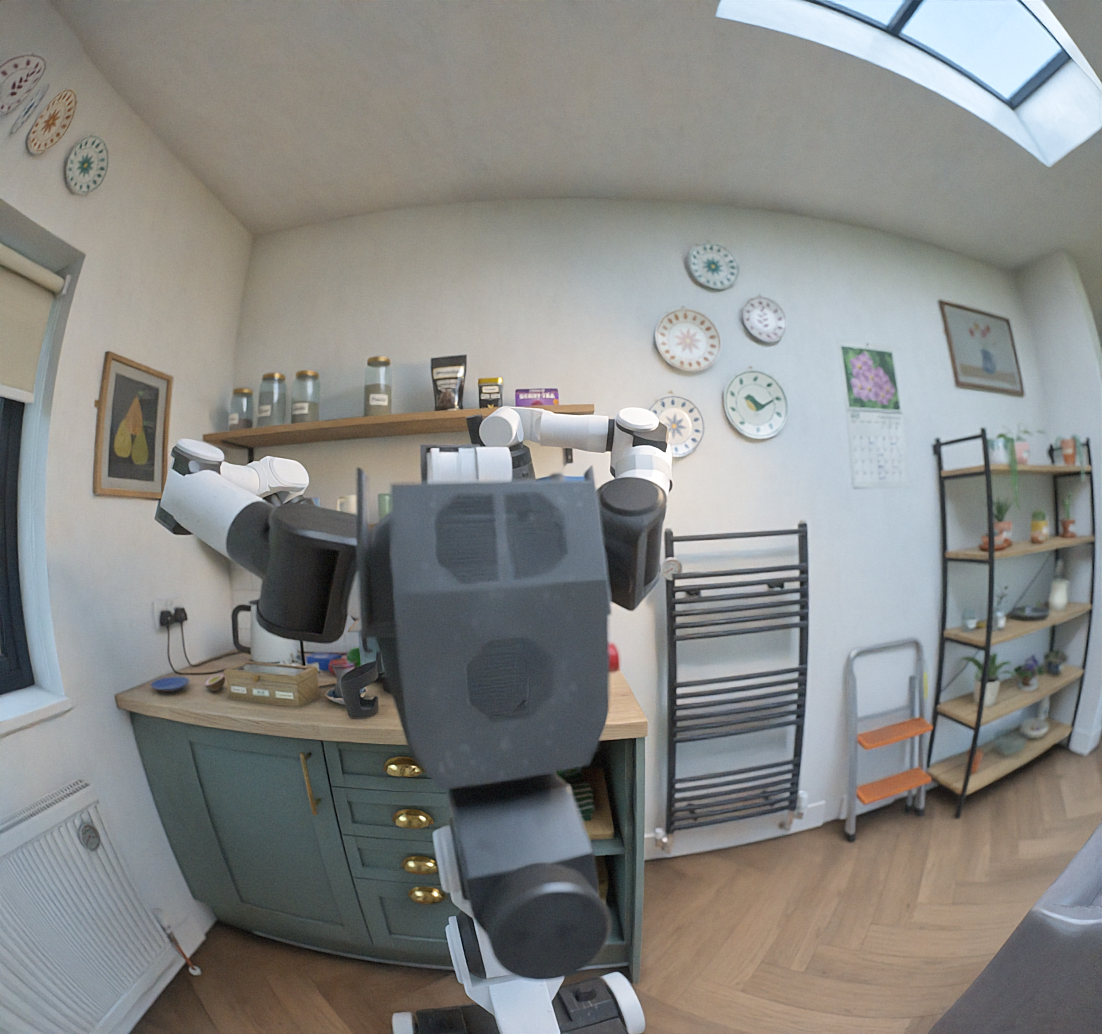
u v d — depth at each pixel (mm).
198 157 1034
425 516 406
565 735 431
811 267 1659
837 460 1633
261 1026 553
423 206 1611
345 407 1575
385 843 945
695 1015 774
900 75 793
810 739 1595
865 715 1606
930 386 1664
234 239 1453
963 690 1628
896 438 1643
